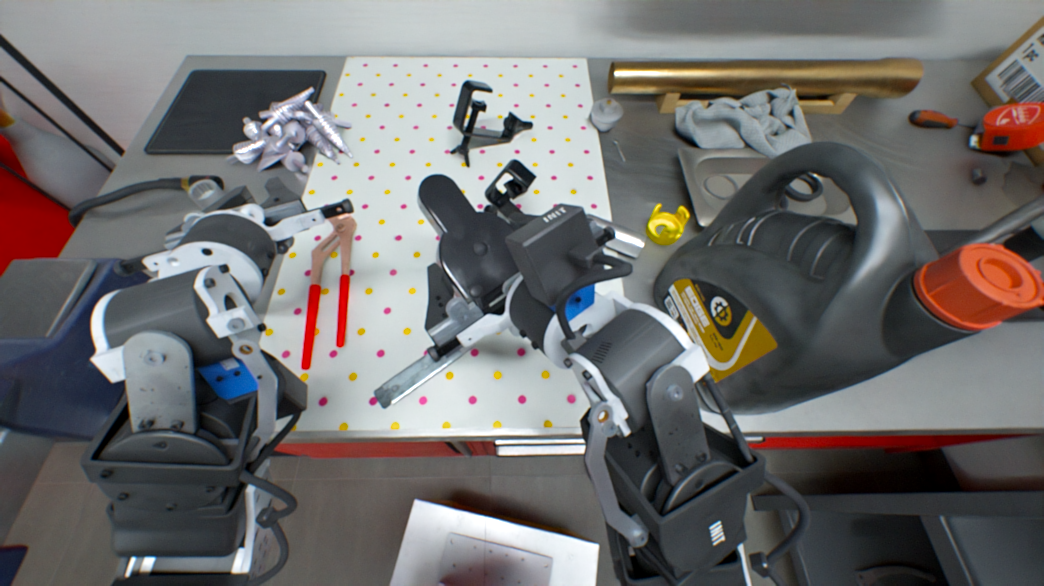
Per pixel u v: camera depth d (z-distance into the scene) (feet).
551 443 2.444
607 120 2.092
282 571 3.635
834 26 2.417
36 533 3.746
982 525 2.184
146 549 0.846
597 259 0.649
